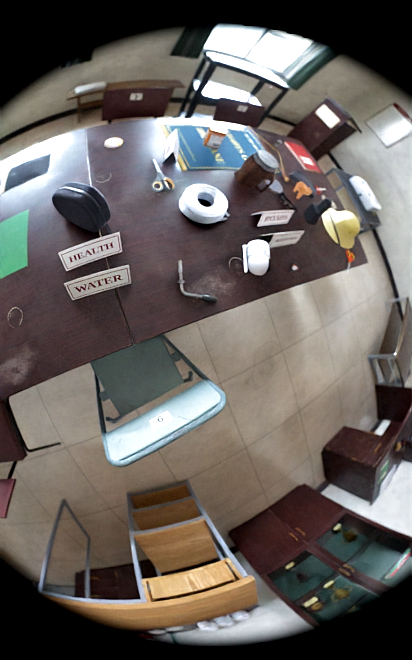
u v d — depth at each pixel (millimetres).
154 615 238
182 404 674
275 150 904
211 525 831
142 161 620
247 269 745
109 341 563
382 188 2093
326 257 931
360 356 2158
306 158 992
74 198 386
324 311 1933
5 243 424
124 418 1224
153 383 926
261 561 915
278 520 1310
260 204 802
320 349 1873
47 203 485
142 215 616
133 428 621
